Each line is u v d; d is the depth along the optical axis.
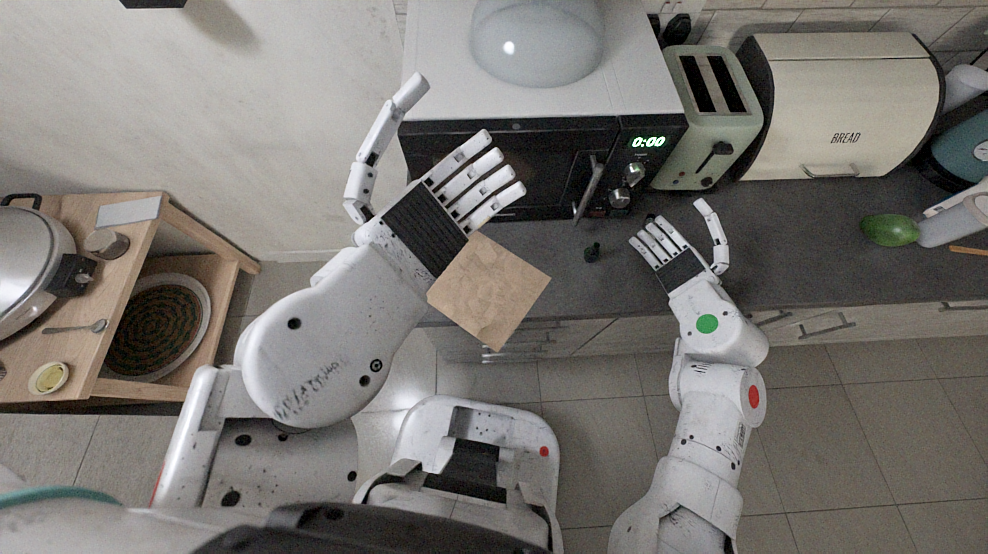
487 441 1.188
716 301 0.476
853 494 1.330
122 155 1.022
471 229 0.353
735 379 0.434
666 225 0.623
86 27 0.704
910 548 1.263
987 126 0.721
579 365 1.514
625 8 0.633
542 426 1.064
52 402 1.277
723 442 0.405
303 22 0.718
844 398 1.476
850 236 0.745
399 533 0.116
